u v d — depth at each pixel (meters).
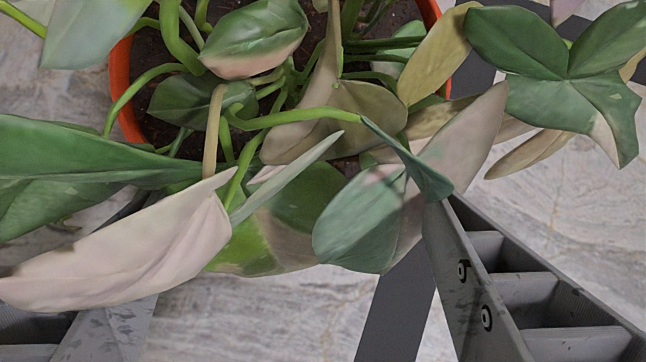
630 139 0.133
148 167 0.103
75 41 0.066
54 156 0.089
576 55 0.112
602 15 0.106
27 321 0.083
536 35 0.105
